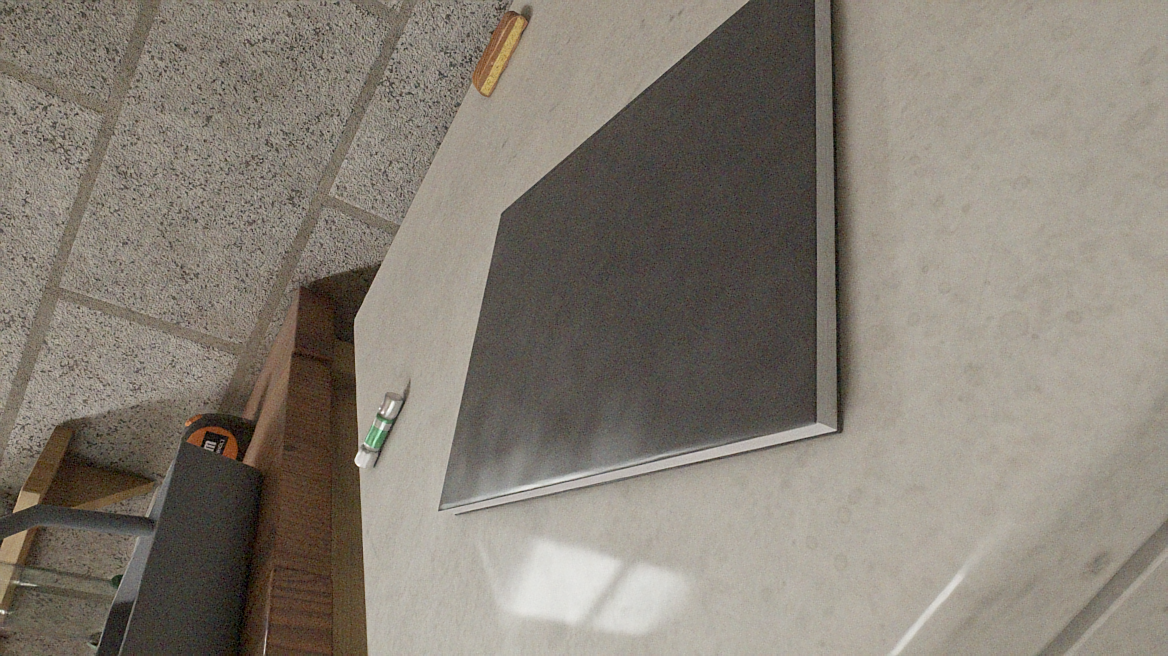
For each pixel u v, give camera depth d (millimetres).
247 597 562
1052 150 164
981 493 154
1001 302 162
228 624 533
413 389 490
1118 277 144
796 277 205
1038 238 160
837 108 230
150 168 816
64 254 832
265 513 612
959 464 158
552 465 282
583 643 245
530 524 301
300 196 876
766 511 199
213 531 591
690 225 259
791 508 192
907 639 161
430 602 356
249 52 792
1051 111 167
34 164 782
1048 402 148
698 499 223
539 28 535
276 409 745
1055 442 147
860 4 238
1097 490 151
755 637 187
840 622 169
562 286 328
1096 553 162
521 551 300
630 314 272
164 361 921
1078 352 146
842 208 214
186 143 815
